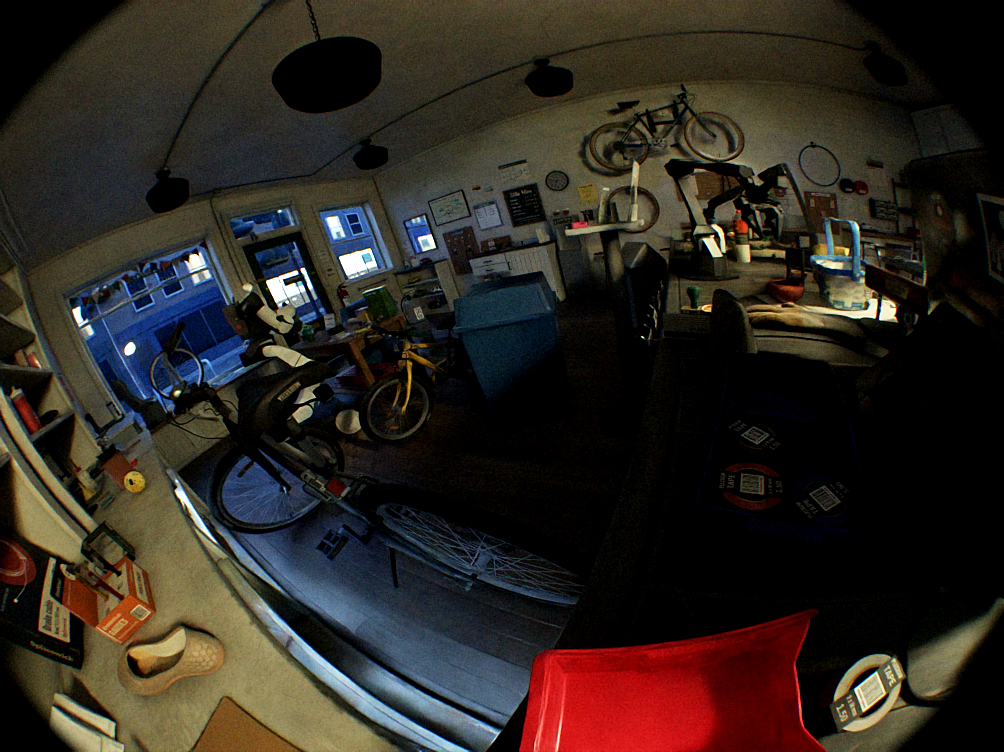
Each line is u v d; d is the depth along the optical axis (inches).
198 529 26.82
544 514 50.98
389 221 201.52
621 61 66.89
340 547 32.92
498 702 24.95
